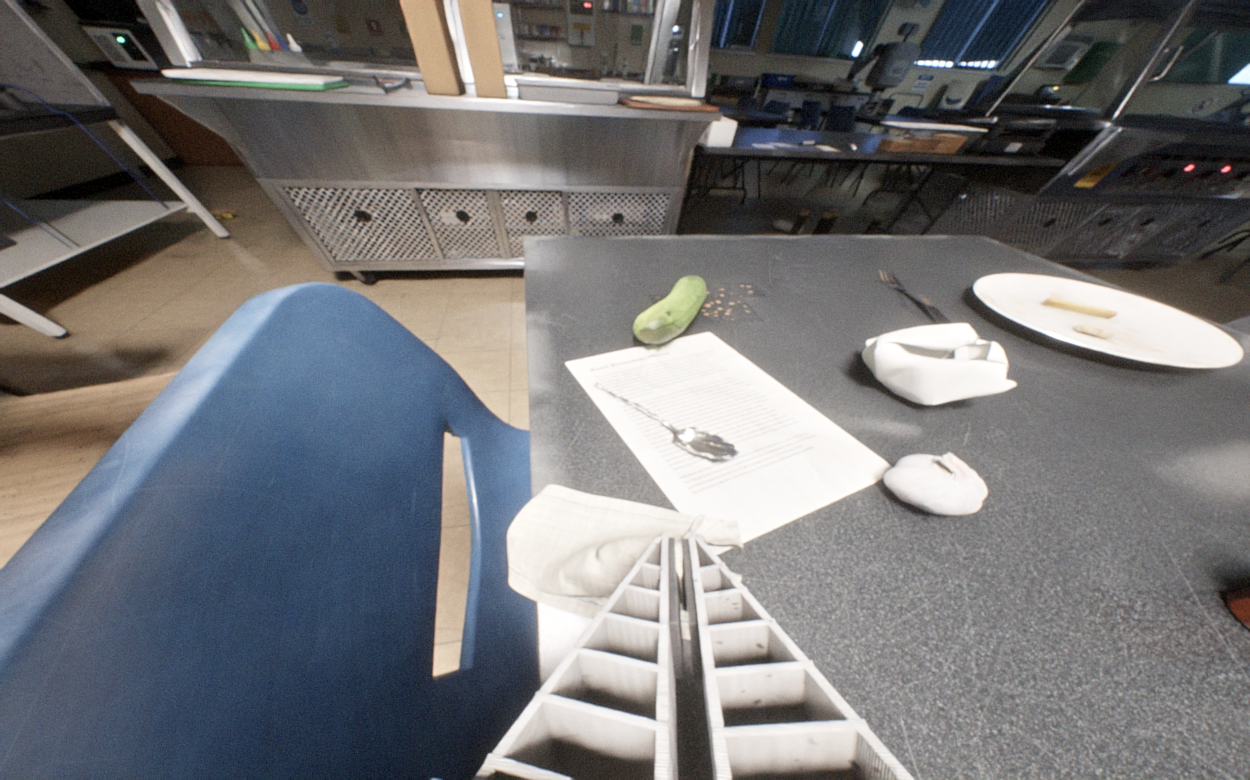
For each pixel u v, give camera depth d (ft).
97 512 0.451
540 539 0.642
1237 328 1.686
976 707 0.530
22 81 4.899
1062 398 1.091
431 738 0.669
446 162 4.346
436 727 0.695
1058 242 6.891
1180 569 0.706
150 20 3.196
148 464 0.510
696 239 1.971
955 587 0.657
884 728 0.507
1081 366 1.228
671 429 0.883
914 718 0.517
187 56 3.378
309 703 0.535
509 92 3.857
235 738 0.441
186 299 5.251
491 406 3.956
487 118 4.027
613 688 0.203
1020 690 0.548
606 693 0.206
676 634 0.230
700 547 0.312
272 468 0.675
